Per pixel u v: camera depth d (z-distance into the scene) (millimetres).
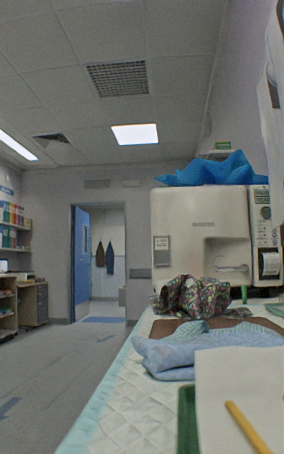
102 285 7860
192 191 959
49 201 4904
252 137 1445
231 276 932
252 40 1265
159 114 3208
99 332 4124
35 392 2044
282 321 555
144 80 2560
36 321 4223
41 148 4054
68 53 2130
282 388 228
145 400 248
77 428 197
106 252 7868
